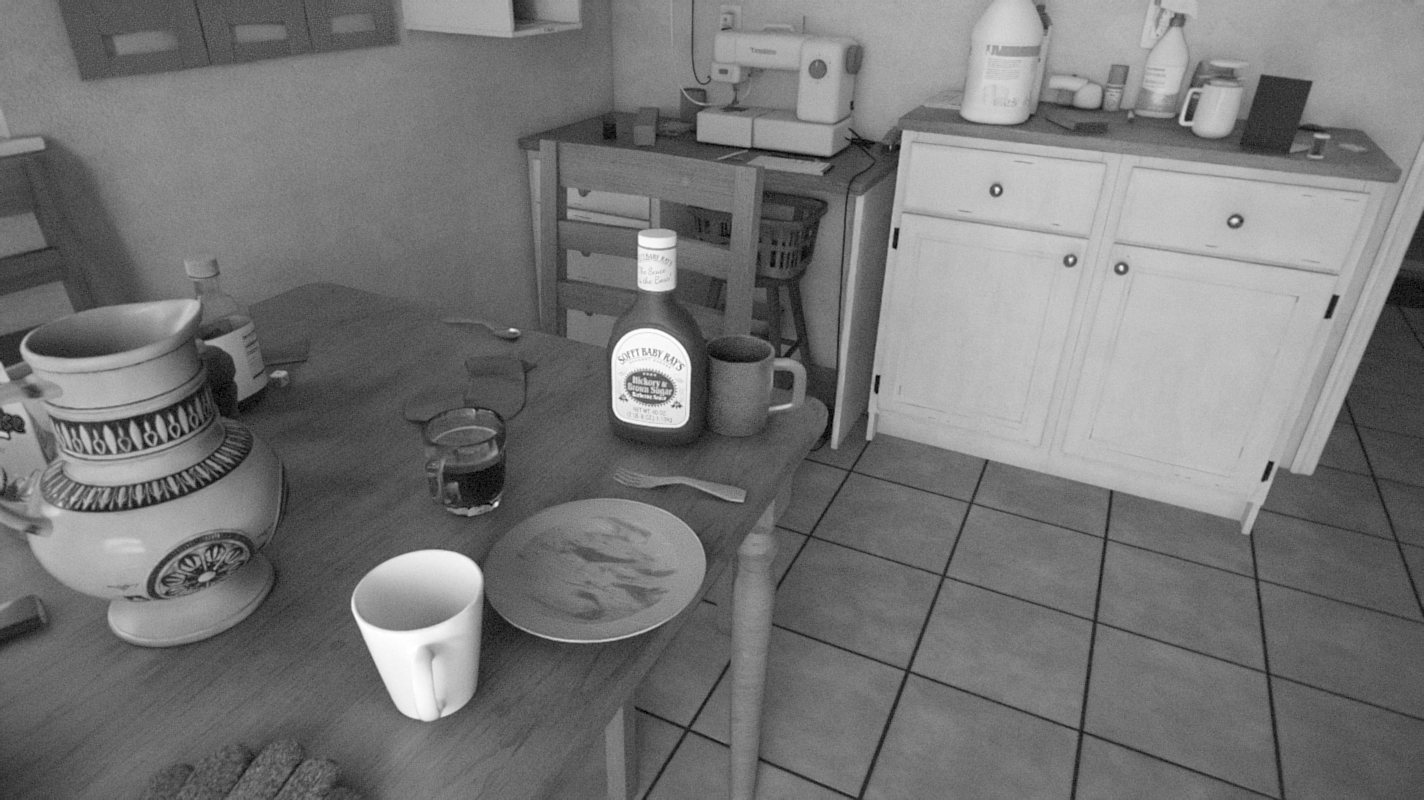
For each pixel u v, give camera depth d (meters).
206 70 1.578
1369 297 2.123
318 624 0.721
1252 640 1.790
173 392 0.630
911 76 2.387
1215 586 1.938
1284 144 1.751
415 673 0.566
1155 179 1.845
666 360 0.930
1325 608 1.882
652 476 0.924
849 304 2.219
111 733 0.619
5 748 0.606
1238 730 1.583
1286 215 1.769
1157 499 2.232
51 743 0.611
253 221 1.733
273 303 1.328
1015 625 1.814
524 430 1.008
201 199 1.624
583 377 1.131
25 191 1.295
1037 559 2.009
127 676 0.666
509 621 0.700
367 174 1.967
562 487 0.906
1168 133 1.910
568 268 2.550
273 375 1.082
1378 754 1.543
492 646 0.703
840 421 2.382
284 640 0.704
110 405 0.607
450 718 0.638
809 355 2.676
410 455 0.954
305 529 0.833
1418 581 1.970
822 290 2.777
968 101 1.970
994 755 1.522
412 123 2.055
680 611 0.751
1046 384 2.137
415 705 0.570
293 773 0.584
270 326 1.252
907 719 1.589
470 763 0.604
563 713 0.644
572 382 1.118
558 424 1.022
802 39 2.213
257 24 1.647
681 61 2.661
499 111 2.325
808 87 2.228
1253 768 1.510
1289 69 2.016
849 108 2.315
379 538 0.824
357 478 0.912
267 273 1.789
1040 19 1.972
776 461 0.960
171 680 0.664
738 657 1.223
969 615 1.837
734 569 1.679
